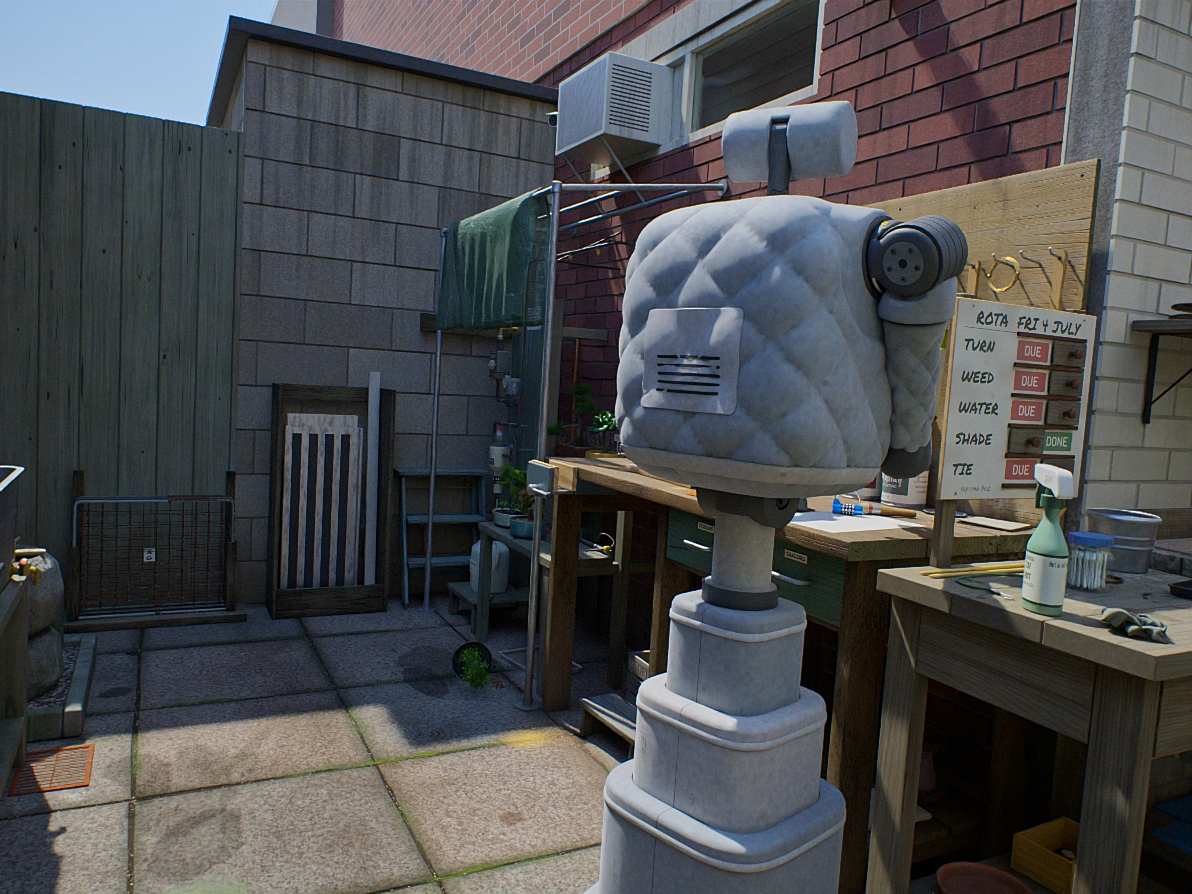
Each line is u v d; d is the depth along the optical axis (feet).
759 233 4.023
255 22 12.096
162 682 9.744
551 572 9.486
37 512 11.677
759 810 4.353
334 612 12.689
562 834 7.048
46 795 7.153
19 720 7.482
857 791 5.574
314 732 8.685
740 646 4.417
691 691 4.618
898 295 4.100
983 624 4.493
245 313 12.588
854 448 4.192
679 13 11.101
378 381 13.327
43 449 11.618
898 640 5.127
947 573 5.040
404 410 13.796
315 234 12.921
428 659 11.054
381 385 13.591
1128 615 3.960
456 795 7.584
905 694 5.072
